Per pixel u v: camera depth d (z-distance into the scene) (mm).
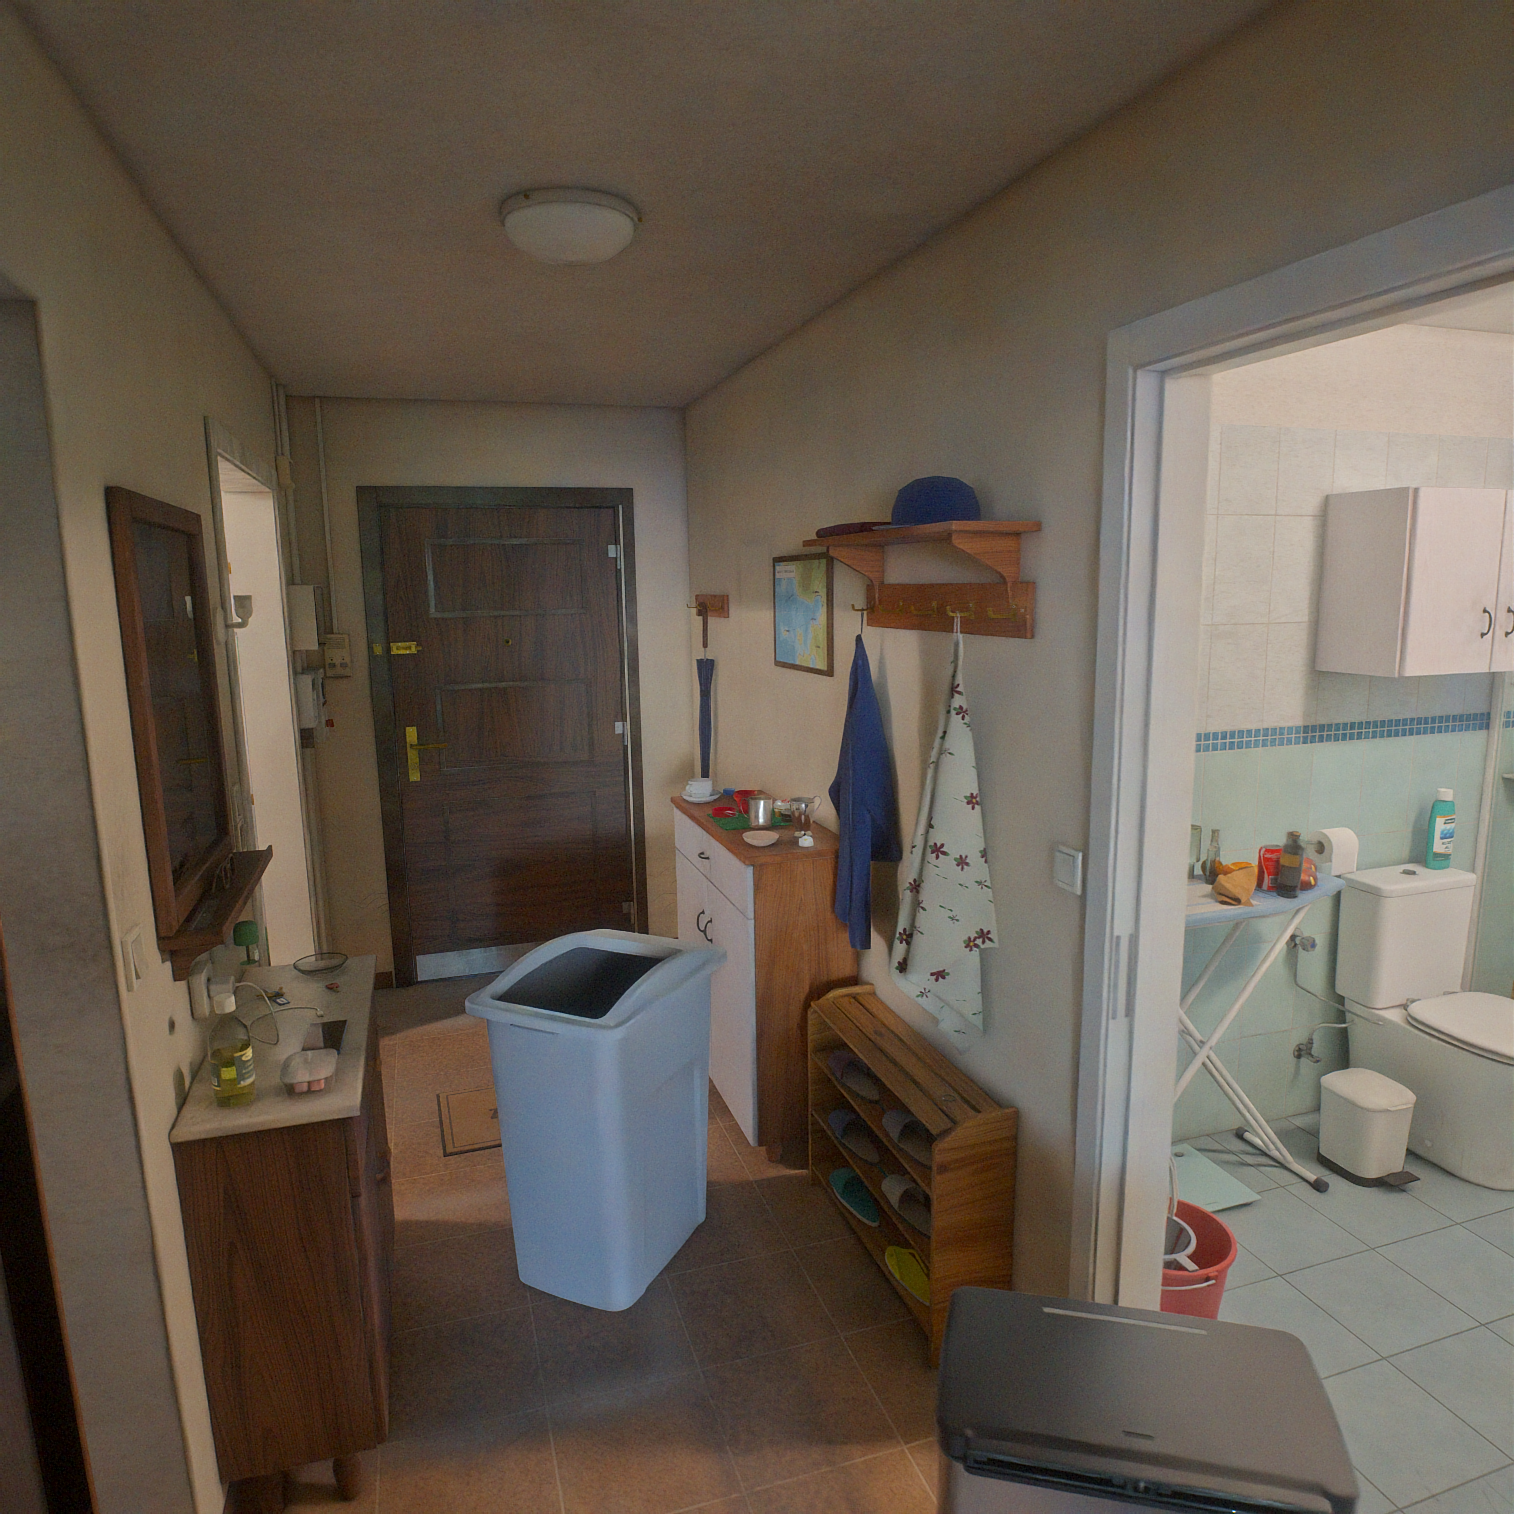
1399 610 2713
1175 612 1771
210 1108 1748
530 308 2815
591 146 1781
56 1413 1794
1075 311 1819
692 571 4503
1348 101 1261
